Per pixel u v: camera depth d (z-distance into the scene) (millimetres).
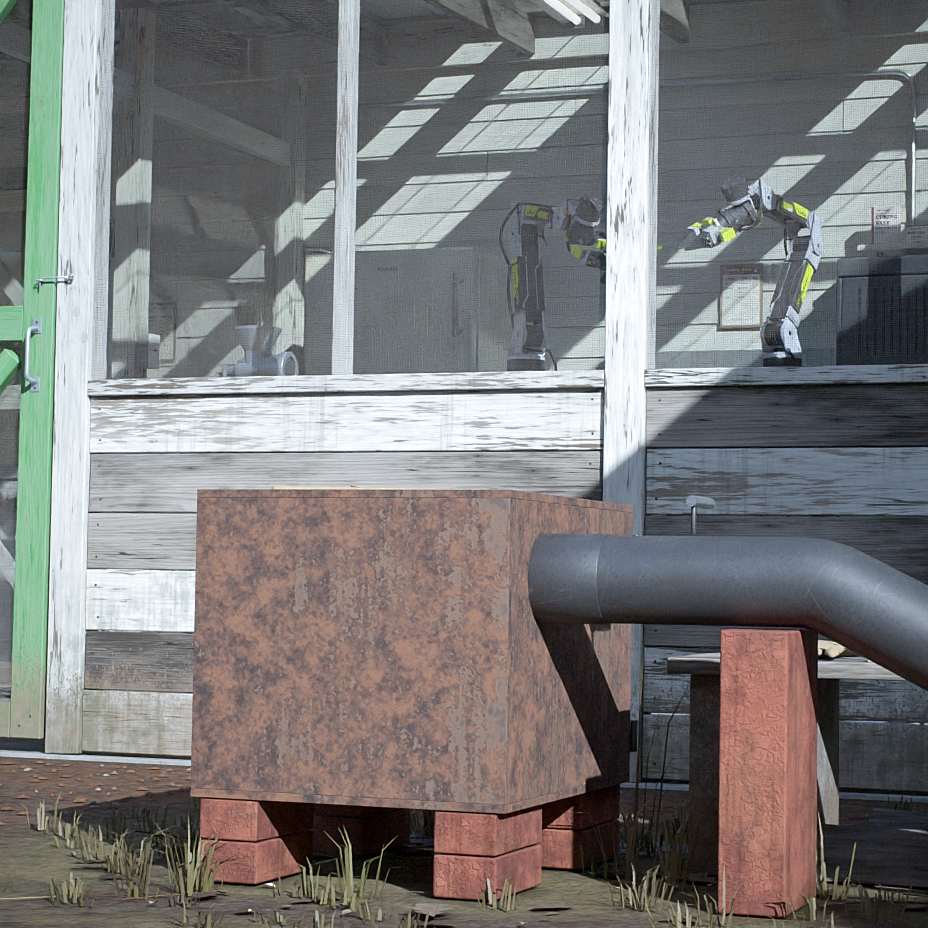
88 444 5437
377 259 8137
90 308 5448
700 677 3408
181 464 5344
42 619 5436
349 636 3160
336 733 3159
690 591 3071
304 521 3195
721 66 8438
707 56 8463
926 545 4710
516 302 5622
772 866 2973
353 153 5238
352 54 5257
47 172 5500
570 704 3326
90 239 5450
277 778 3188
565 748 3304
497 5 8274
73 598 5410
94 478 5426
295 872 3317
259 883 3242
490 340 8164
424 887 3223
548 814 3443
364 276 8151
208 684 3235
